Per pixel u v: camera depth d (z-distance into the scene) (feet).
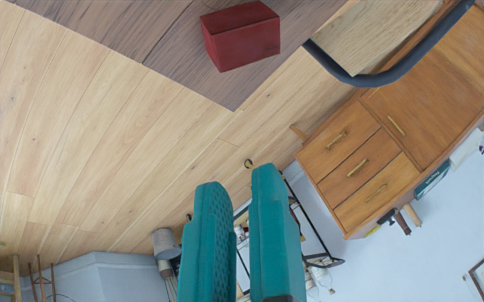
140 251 7.657
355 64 1.322
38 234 5.203
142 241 7.237
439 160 3.736
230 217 0.526
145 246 7.529
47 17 0.702
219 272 0.425
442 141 3.811
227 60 0.968
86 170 4.534
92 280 6.224
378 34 1.305
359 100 4.971
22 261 5.706
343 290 5.511
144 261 7.723
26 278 6.286
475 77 3.588
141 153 4.824
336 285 5.653
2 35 2.285
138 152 4.775
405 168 4.137
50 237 5.469
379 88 4.775
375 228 5.032
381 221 4.520
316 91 5.490
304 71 4.936
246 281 7.163
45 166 4.031
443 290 4.084
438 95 3.989
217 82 1.236
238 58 0.981
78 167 4.399
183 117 4.624
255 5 0.965
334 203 4.814
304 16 1.134
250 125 5.465
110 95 3.713
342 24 1.449
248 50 0.970
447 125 3.796
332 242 6.037
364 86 1.300
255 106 5.125
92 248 6.535
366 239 5.553
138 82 3.770
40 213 4.761
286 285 0.320
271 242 0.370
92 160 4.434
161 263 7.685
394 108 4.508
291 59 4.600
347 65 1.344
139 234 6.890
